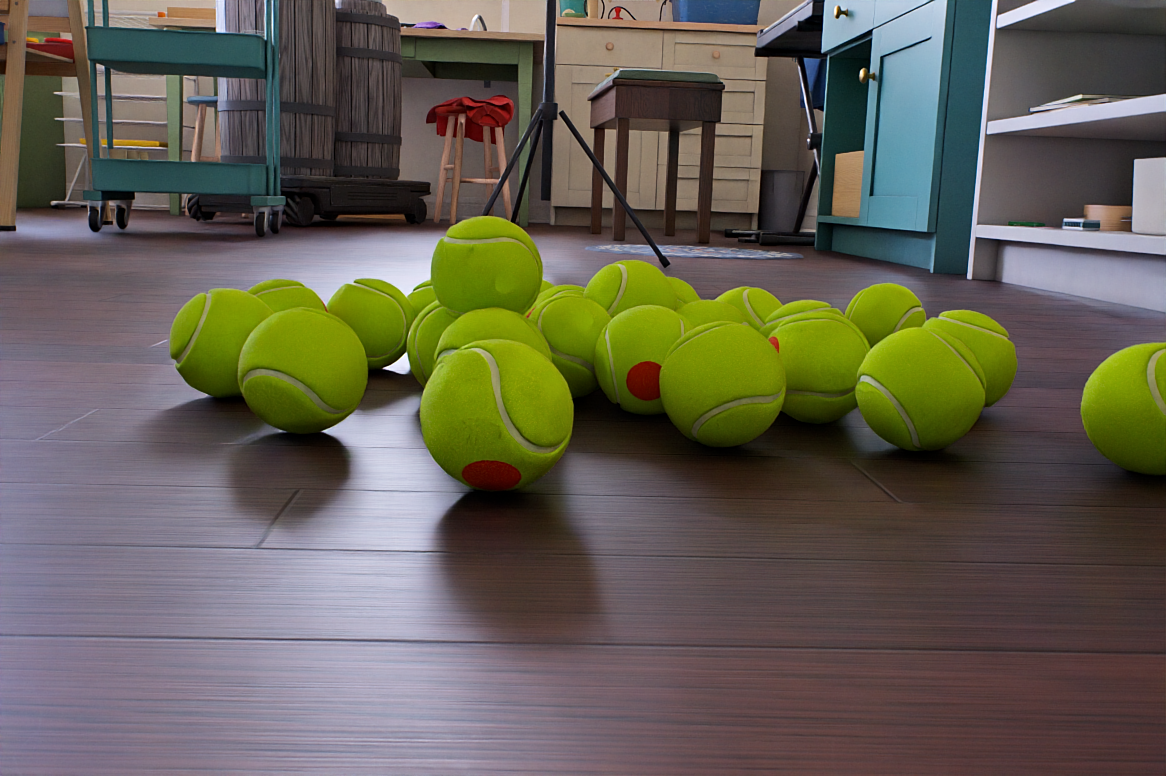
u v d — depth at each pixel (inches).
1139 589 15.52
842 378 25.16
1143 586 15.65
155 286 55.00
